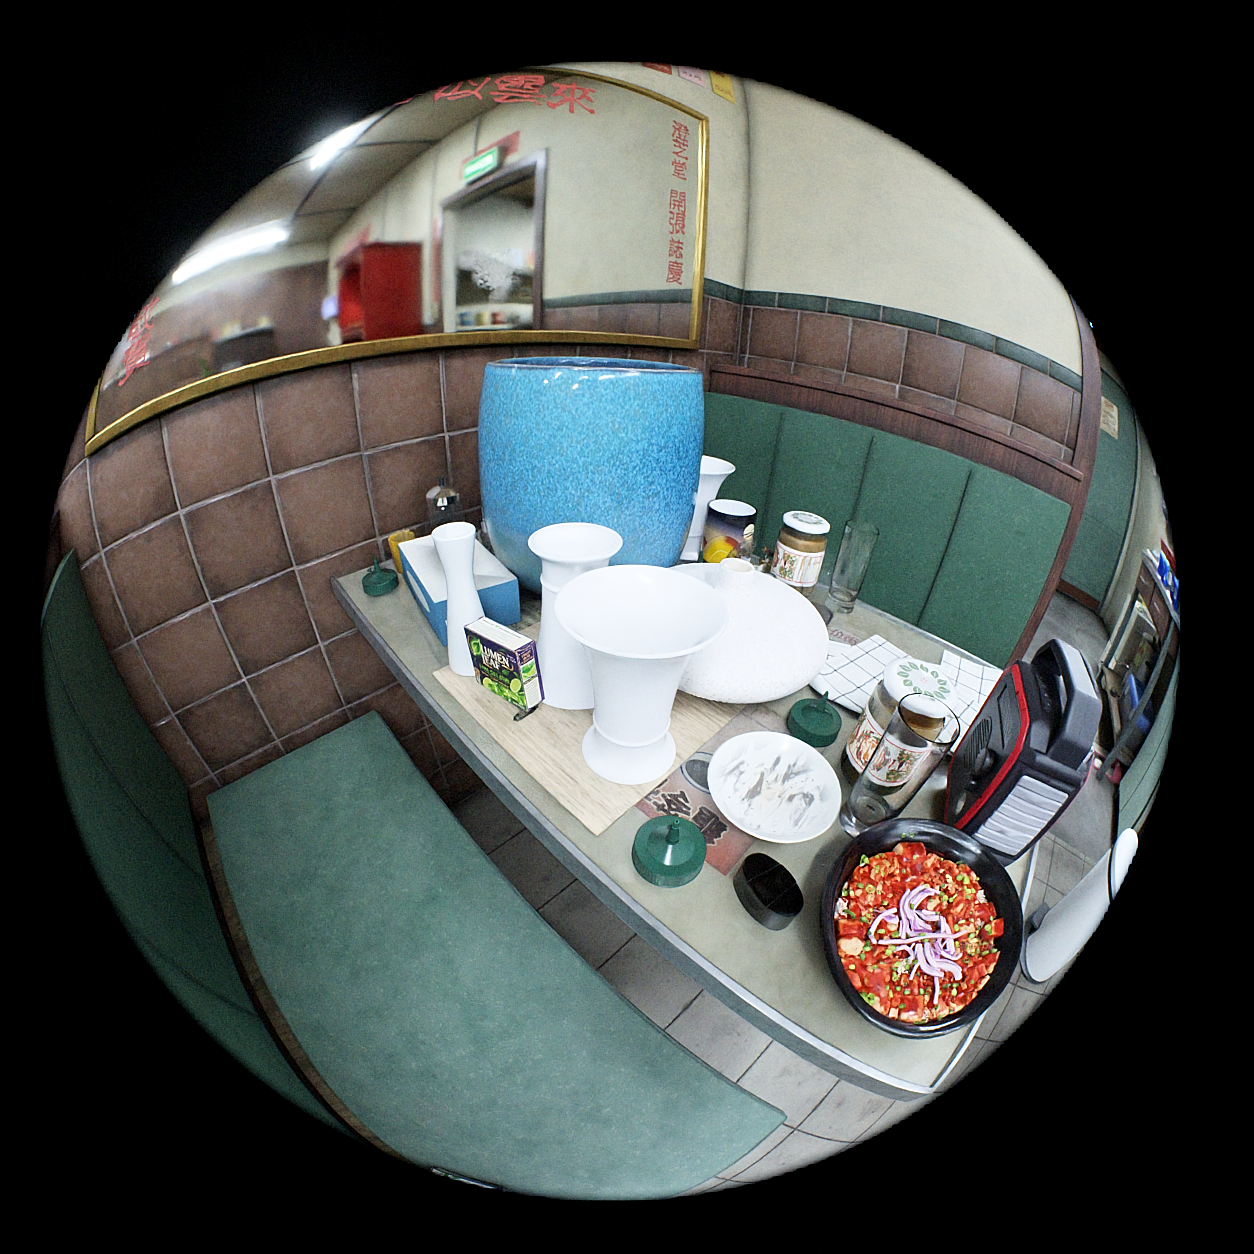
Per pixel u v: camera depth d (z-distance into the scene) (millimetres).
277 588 639
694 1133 305
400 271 534
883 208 704
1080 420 605
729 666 421
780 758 416
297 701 740
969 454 787
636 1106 343
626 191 698
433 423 720
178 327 329
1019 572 763
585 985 479
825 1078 591
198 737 603
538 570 553
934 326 802
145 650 487
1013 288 577
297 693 735
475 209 547
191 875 412
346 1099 282
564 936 910
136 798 353
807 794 382
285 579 644
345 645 777
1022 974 636
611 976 835
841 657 561
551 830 356
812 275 954
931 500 863
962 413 854
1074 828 990
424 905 551
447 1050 387
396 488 727
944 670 541
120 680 445
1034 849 303
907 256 747
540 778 398
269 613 643
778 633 444
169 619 510
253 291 393
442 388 702
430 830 655
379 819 660
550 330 768
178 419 411
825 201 800
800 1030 218
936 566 909
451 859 617
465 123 413
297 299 450
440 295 600
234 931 488
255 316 418
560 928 926
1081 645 1971
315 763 736
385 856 607
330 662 766
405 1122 280
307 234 397
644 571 392
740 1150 271
